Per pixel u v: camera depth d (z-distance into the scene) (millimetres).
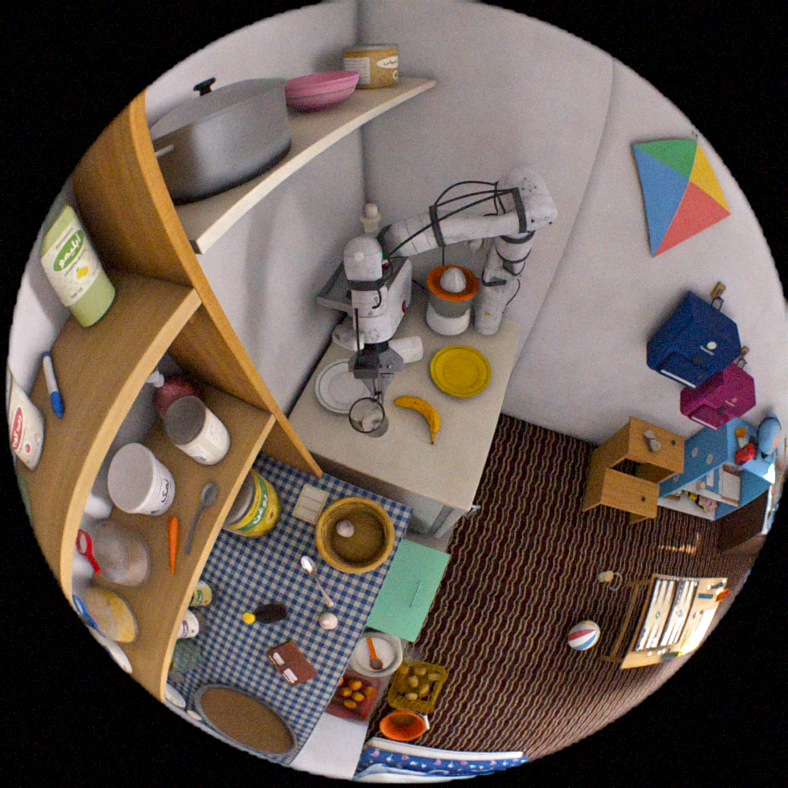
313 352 1126
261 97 255
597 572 1515
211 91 255
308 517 826
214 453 482
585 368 1411
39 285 219
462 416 1051
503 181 536
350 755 673
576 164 712
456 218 565
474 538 1649
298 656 645
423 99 710
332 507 770
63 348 274
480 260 1136
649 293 965
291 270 837
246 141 287
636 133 558
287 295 863
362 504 785
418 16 449
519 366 1586
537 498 1740
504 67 547
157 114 274
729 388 874
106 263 332
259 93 249
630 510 1448
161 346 283
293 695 587
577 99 544
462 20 433
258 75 404
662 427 1483
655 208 703
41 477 195
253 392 497
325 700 587
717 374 927
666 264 842
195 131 239
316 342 1123
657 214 714
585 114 572
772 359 761
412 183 971
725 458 1049
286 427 610
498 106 660
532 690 1205
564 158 714
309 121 438
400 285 1044
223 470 498
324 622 669
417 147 854
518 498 1744
